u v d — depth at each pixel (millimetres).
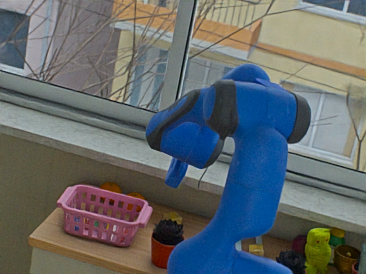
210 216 2645
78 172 2706
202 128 2125
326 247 2381
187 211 2659
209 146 2116
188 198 2644
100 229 2367
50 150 2705
